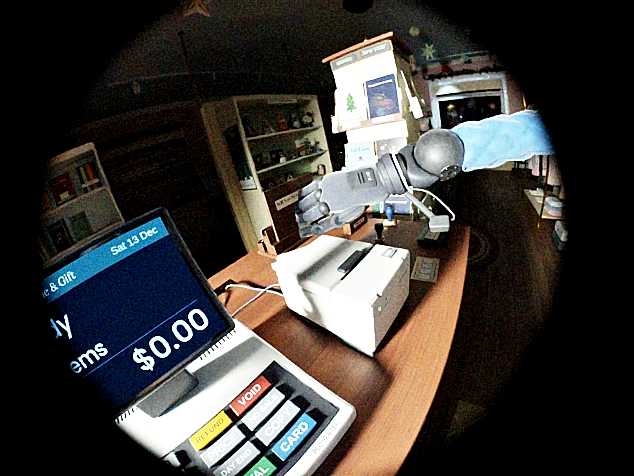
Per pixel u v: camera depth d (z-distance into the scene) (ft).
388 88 2.138
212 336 0.737
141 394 0.518
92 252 0.525
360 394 0.769
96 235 3.524
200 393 0.740
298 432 0.577
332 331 1.057
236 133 5.506
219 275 2.073
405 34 7.289
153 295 0.635
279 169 7.869
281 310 1.408
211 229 11.636
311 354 1.033
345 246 1.234
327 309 0.982
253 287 1.743
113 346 0.507
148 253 0.651
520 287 3.652
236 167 6.301
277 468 0.473
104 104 6.191
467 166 0.715
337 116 2.713
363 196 0.909
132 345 0.550
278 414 0.641
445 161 0.708
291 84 13.615
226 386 0.765
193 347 0.682
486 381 2.366
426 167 0.781
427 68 12.574
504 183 9.443
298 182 2.179
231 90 11.468
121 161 8.594
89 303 0.489
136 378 0.525
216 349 0.973
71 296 0.452
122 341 0.532
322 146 8.273
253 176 5.925
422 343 0.903
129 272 0.597
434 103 13.700
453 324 0.929
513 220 6.108
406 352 0.890
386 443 0.546
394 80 2.051
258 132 6.943
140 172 8.986
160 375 0.581
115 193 8.615
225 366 0.866
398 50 2.053
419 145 0.781
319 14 5.336
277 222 2.028
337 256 1.155
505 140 0.595
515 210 6.649
